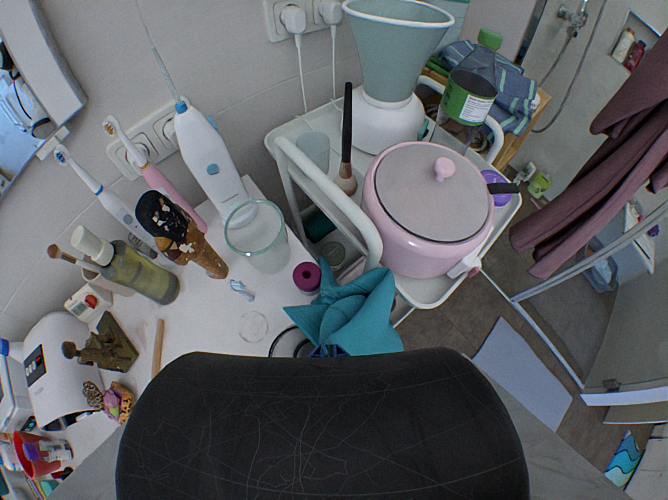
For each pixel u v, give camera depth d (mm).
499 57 406
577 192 442
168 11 184
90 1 98
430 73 428
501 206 353
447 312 1054
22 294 203
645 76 165
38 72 92
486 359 933
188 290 337
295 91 430
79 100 160
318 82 447
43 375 153
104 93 197
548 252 564
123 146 262
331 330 174
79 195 249
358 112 372
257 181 543
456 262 268
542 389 829
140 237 279
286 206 692
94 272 272
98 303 287
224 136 399
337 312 202
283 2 266
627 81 225
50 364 170
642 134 229
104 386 243
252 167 502
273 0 256
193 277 348
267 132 461
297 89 429
